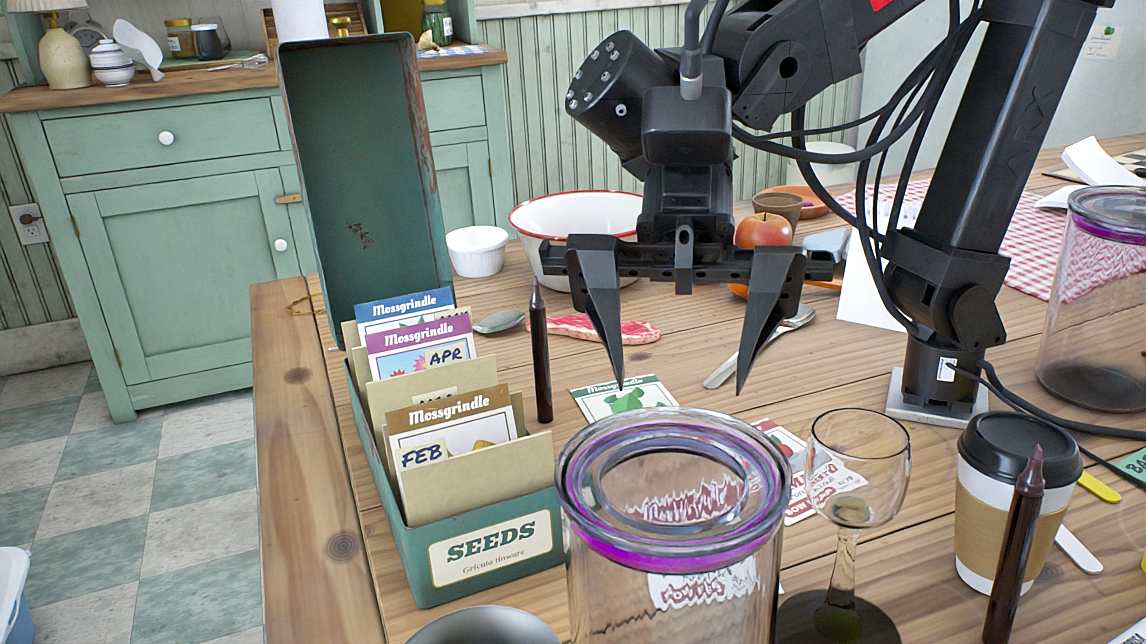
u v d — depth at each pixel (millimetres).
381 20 2227
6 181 2294
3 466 2037
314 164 717
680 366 795
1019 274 953
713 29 502
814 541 562
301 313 947
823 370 776
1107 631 481
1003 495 468
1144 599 502
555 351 836
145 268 2078
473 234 1069
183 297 2139
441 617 368
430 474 490
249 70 2057
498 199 2342
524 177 2847
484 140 2264
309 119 707
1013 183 610
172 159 1997
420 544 498
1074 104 2689
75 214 1966
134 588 1624
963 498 494
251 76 1969
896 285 662
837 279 970
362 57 713
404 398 596
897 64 2972
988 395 722
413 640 359
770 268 449
